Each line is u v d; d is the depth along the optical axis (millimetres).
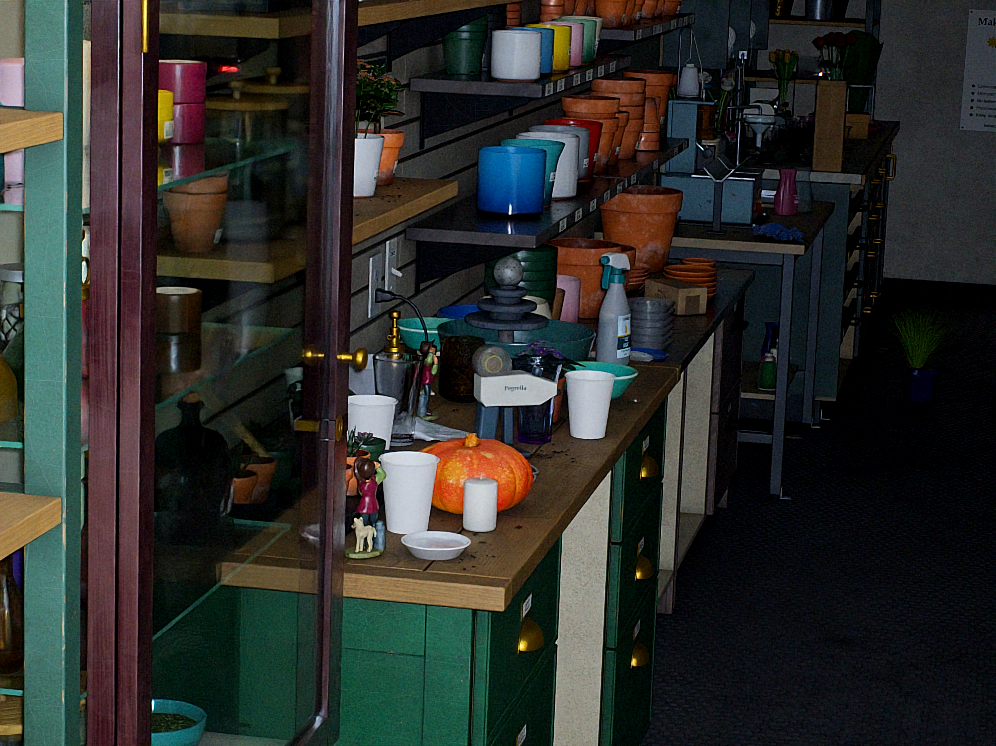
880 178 10180
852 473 8052
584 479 3986
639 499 4753
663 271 7264
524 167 5312
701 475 6932
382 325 5025
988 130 11535
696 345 6097
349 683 3419
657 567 5083
